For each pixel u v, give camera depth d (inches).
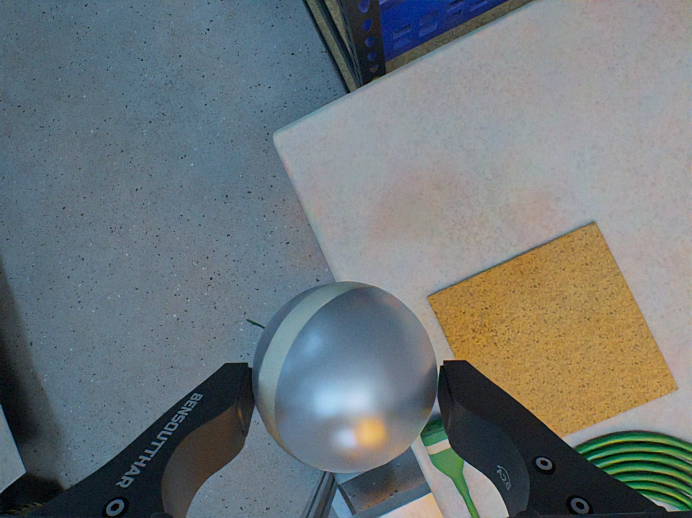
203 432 5.12
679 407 18.01
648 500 4.04
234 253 51.48
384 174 20.07
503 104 19.42
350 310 5.47
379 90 20.22
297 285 50.29
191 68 53.01
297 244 50.45
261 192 51.25
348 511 43.25
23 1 56.79
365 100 20.30
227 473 50.76
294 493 49.58
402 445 5.47
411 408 5.29
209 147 52.34
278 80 51.40
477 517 18.35
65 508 4.09
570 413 18.48
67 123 55.19
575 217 18.84
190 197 52.48
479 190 19.45
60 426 53.98
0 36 57.11
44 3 56.31
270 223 50.98
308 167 20.58
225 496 50.70
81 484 4.34
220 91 52.38
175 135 53.02
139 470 4.48
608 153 18.73
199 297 51.91
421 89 19.95
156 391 52.31
